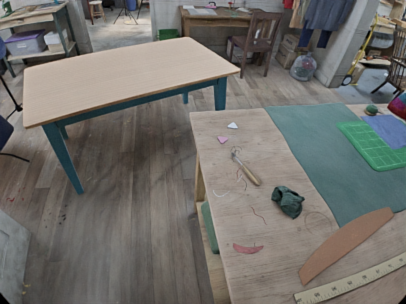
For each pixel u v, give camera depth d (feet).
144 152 6.370
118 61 5.152
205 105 8.249
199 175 3.863
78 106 3.801
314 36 10.230
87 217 4.842
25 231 4.192
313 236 1.907
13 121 7.021
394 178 2.440
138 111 7.742
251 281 1.624
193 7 9.573
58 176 5.572
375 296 1.513
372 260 1.743
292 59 10.591
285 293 1.563
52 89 4.170
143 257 4.324
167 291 3.901
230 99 8.636
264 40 8.817
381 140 2.924
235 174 2.367
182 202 5.289
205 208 4.183
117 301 3.698
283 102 8.718
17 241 3.849
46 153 6.104
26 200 4.984
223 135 2.806
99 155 6.187
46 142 6.413
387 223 2.009
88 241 4.454
